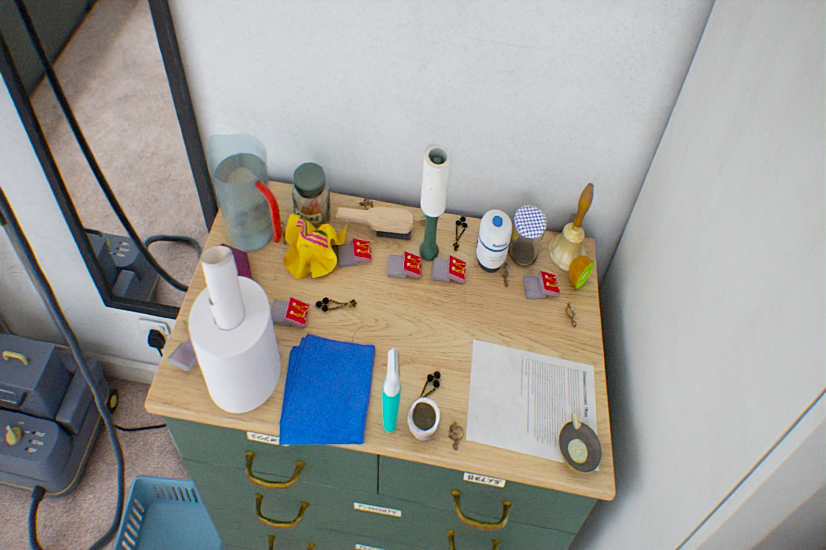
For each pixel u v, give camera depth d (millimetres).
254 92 1150
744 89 779
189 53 1113
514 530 1145
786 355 626
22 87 1200
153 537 1706
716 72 871
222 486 1203
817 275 586
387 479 1078
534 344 1100
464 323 1113
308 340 1063
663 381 948
